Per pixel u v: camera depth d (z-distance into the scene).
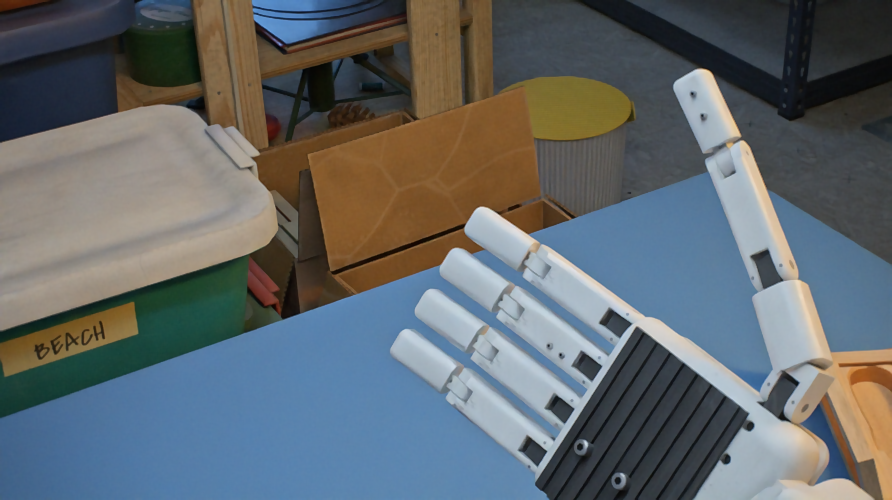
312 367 1.133
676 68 3.292
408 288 1.227
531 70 3.306
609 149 2.526
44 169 1.367
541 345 0.544
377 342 1.160
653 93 3.182
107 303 1.256
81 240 1.255
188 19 2.078
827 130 3.004
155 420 1.081
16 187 1.338
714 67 3.224
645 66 3.307
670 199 1.344
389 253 1.939
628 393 0.508
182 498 1.004
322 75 2.402
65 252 1.243
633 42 3.426
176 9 2.113
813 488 0.449
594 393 0.516
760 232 0.497
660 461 0.492
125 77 2.124
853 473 0.939
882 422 1.038
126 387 1.118
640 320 0.520
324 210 1.730
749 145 2.957
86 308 1.247
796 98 3.024
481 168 1.838
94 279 1.208
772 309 0.487
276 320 1.443
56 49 1.498
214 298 1.319
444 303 0.566
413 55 2.243
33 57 1.492
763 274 0.496
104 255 1.223
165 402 1.100
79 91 1.567
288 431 1.065
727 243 1.274
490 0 2.296
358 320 1.187
